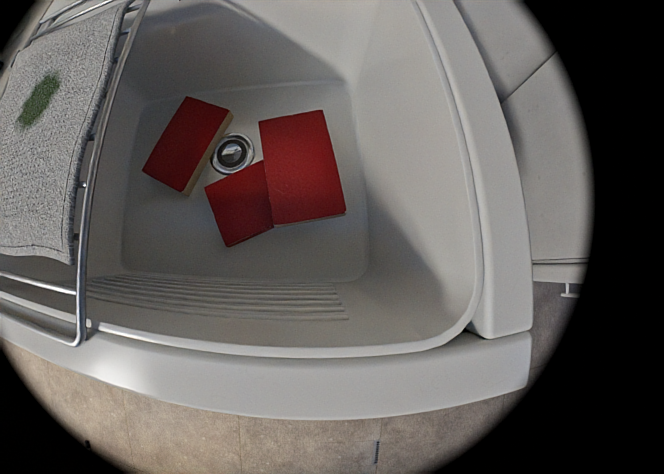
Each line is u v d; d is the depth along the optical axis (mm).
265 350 142
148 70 428
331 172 384
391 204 299
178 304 236
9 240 169
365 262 397
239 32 362
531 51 451
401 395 123
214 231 439
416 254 228
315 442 833
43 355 154
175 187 438
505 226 137
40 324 160
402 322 171
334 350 137
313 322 191
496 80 597
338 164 439
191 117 467
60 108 192
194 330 167
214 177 461
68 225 159
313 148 396
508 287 128
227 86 494
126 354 148
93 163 175
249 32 362
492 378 115
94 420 937
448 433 757
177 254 438
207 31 355
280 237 424
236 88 498
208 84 485
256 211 411
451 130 163
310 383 132
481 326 132
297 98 478
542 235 506
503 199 141
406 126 244
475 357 121
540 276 500
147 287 297
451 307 148
